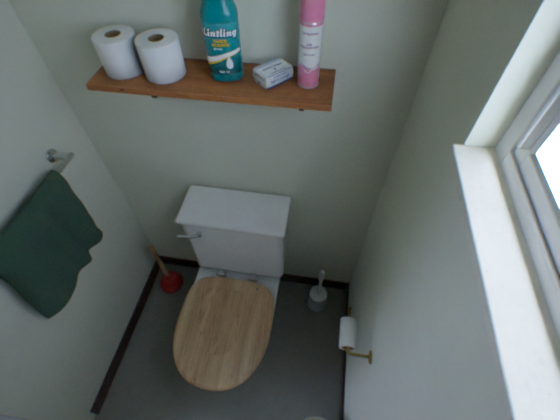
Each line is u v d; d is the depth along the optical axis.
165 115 1.172
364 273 1.446
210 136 1.214
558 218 0.420
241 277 1.588
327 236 1.593
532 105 0.487
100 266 1.502
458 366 0.507
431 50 0.851
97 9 0.916
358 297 1.528
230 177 1.374
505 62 0.478
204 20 0.783
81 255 1.209
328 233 1.572
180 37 0.940
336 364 1.730
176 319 1.885
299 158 1.227
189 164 1.352
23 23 0.985
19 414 1.153
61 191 1.092
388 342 0.921
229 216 1.327
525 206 0.475
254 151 1.237
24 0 0.930
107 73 0.918
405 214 0.907
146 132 1.252
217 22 0.781
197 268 2.077
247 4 0.843
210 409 1.616
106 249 1.531
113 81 0.913
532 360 0.370
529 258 0.447
